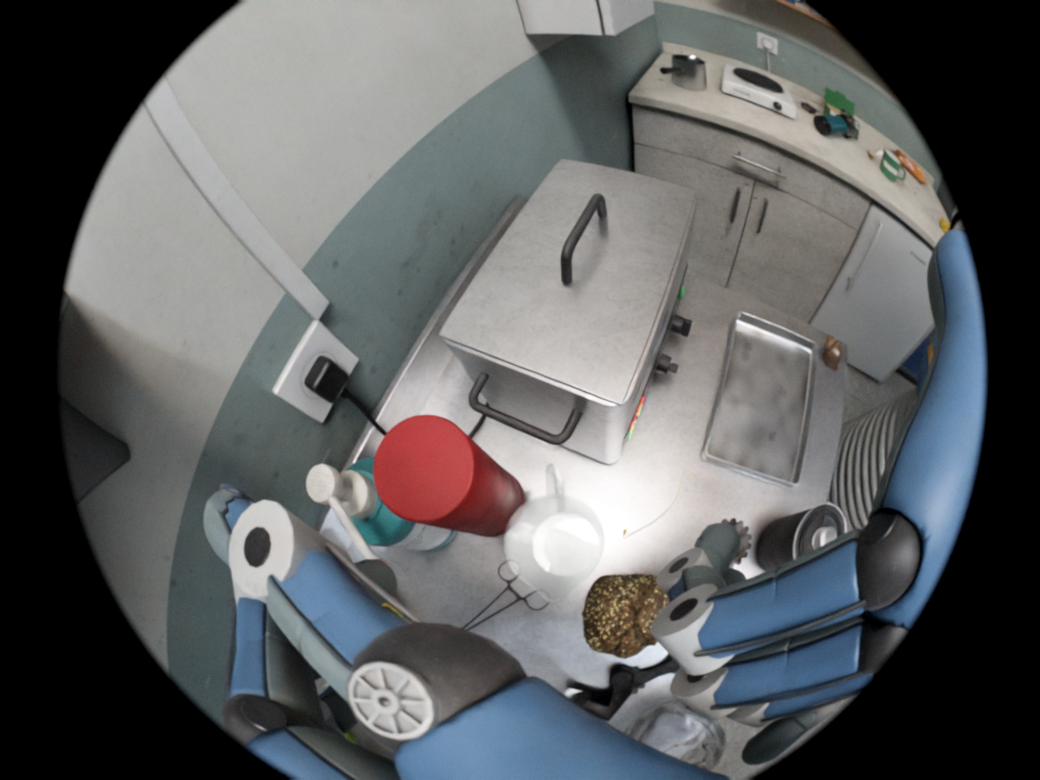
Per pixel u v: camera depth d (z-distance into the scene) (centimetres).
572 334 31.7
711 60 93.1
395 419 50.6
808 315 118.3
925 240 52.6
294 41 16.7
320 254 32.4
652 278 32.6
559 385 30.4
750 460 43.2
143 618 13.7
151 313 17.3
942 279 5.8
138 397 17.4
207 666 21.9
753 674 7.6
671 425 48.0
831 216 77.9
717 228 113.3
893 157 51.7
